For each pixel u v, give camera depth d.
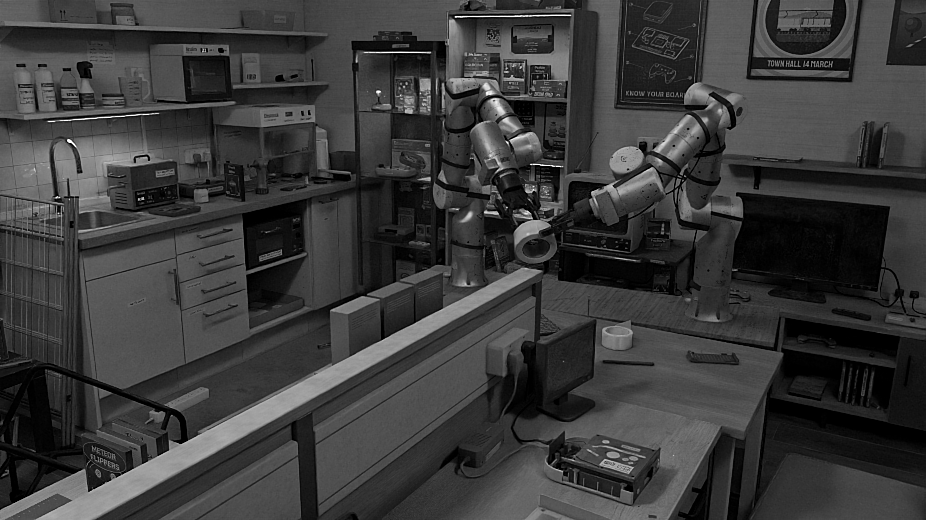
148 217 3.528
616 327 2.408
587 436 1.796
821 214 3.500
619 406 1.950
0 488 2.935
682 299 2.926
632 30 3.915
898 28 3.349
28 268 3.220
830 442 3.347
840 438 3.383
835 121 3.549
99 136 3.798
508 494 1.558
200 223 3.681
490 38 4.278
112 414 3.478
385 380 1.460
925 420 3.204
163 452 1.148
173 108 3.835
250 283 4.706
